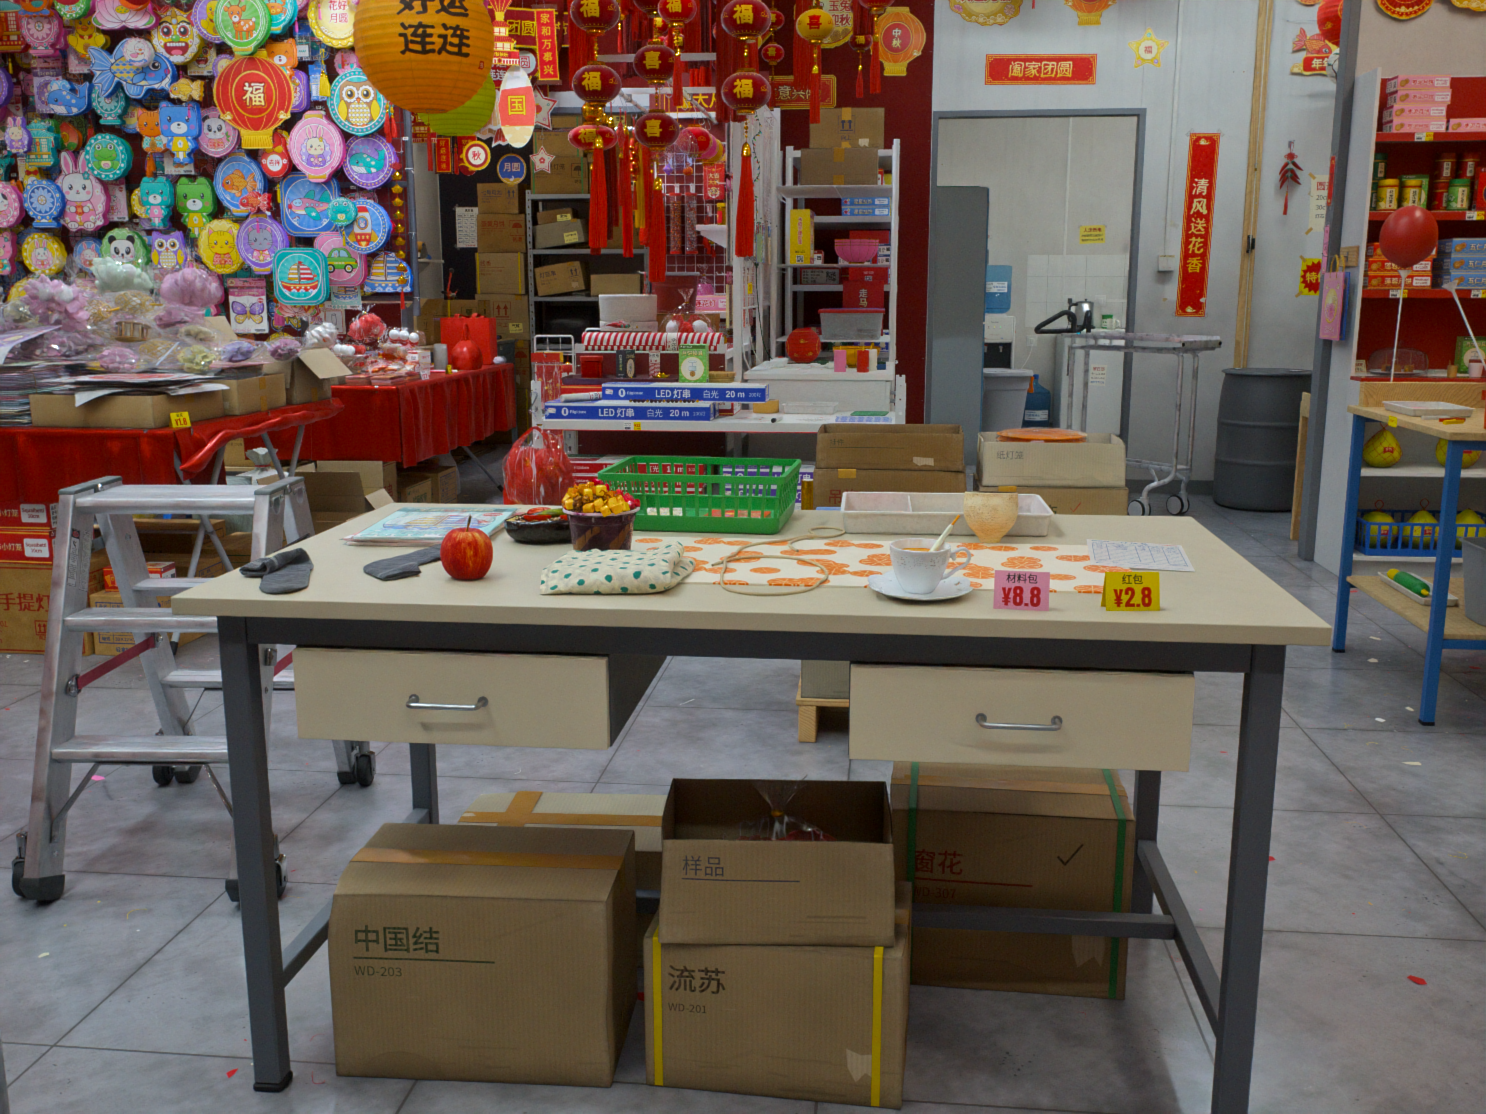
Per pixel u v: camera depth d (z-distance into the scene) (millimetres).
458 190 10141
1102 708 1700
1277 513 6976
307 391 5018
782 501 2229
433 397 6332
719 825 2123
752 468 4730
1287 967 2320
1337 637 4309
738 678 4037
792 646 1746
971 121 10493
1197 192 7314
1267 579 1884
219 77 6278
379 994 1969
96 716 3682
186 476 4100
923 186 7465
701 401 4774
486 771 3262
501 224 9785
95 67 6315
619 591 1785
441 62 3890
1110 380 10273
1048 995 2229
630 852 2120
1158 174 7319
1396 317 5531
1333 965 2327
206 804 3055
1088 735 1709
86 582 2692
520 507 2503
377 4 3854
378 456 5906
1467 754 3378
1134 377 7546
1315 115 7173
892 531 2224
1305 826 2927
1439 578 3518
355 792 3127
